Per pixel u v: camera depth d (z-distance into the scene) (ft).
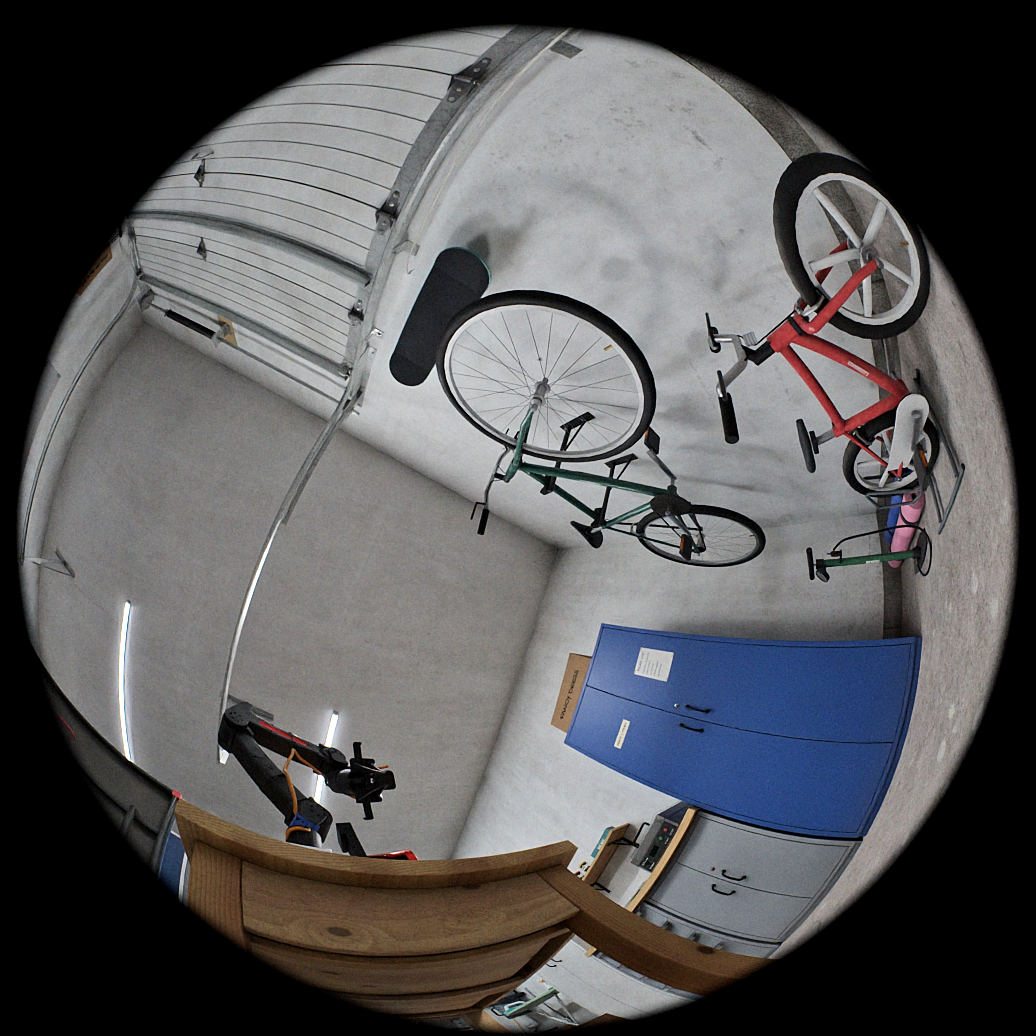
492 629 9.135
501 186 1.575
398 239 2.073
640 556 7.739
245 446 5.662
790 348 1.284
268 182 0.940
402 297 3.087
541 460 5.942
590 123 0.782
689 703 3.731
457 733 8.013
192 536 4.670
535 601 10.121
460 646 8.499
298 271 2.454
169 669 3.634
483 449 6.227
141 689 2.759
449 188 1.625
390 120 0.689
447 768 7.614
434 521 8.517
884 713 1.199
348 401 5.361
